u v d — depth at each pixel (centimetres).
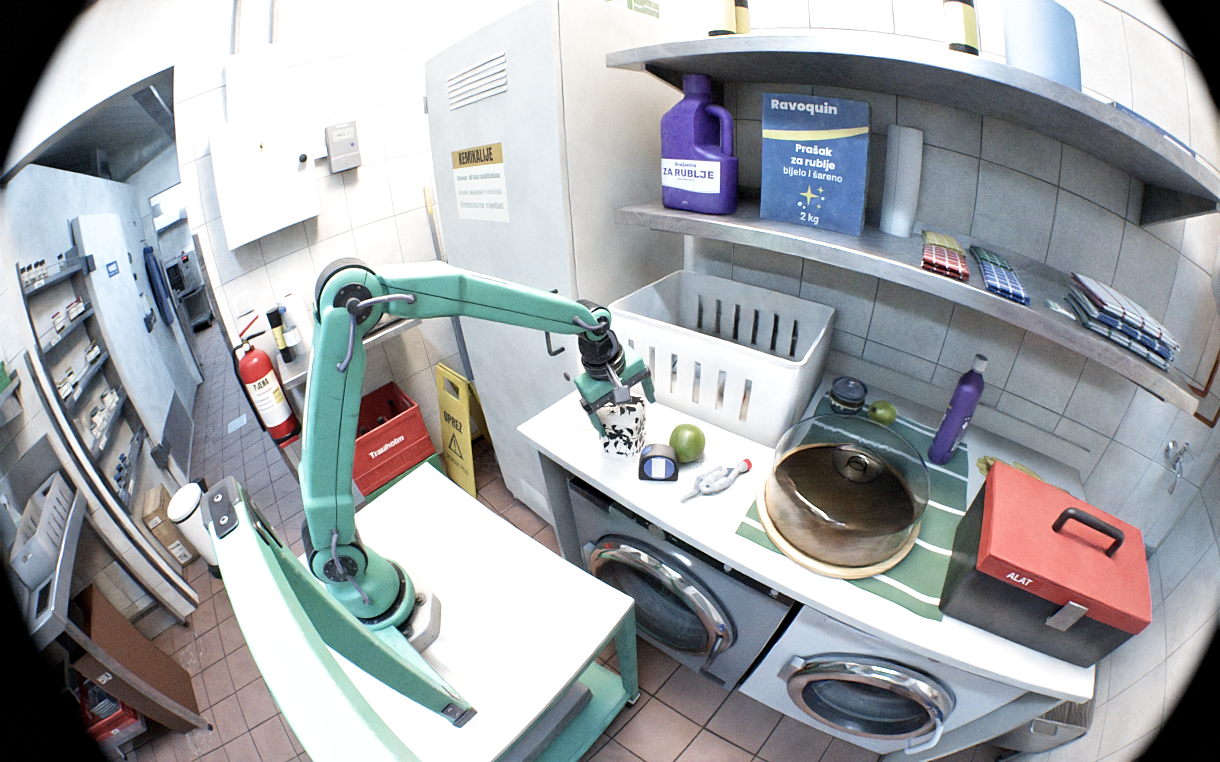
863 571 50.0
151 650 48.9
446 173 103.2
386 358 169.8
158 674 43.7
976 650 33.6
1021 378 64.8
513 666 49.0
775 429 75.6
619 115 81.0
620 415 73.4
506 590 61.1
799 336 96.7
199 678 66.5
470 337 134.1
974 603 36.2
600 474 75.2
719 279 104.5
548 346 95.5
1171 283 24.2
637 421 73.0
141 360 142.8
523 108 73.7
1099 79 21.8
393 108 129.6
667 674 110.7
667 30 80.7
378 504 76.2
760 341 104.7
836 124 55.7
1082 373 51.1
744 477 72.3
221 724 54.4
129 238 148.8
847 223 63.4
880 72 45.6
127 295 132.0
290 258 120.3
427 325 182.2
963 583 37.5
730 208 74.4
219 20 51.1
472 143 89.7
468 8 123.9
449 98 87.7
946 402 80.4
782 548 56.7
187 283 390.2
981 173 55.7
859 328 92.6
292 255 120.6
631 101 81.9
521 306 48.2
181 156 67.2
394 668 25.7
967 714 42.3
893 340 87.2
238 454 198.6
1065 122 26.4
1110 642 15.6
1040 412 62.5
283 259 118.0
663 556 86.8
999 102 35.5
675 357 102.7
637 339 88.6
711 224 69.9
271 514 160.2
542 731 72.0
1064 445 57.2
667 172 77.1
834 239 60.5
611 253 94.8
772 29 70.0
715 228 69.7
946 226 67.0
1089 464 52.6
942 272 47.3
